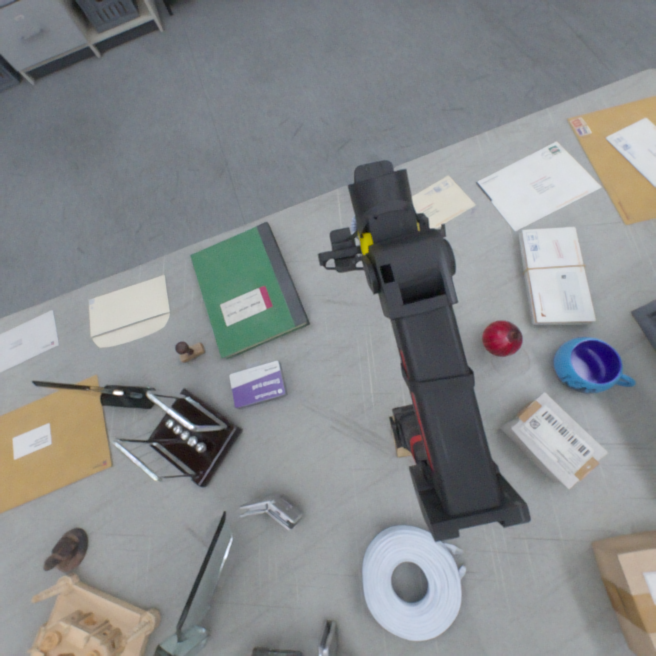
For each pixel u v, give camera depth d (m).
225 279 0.944
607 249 0.839
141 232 2.051
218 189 2.060
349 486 0.770
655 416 0.723
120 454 0.869
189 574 0.765
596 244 0.847
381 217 0.366
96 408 0.912
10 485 0.884
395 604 0.648
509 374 0.789
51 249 2.115
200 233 1.986
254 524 0.776
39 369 0.977
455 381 0.324
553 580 0.668
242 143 2.139
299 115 2.137
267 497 0.758
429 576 0.658
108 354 0.958
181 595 0.755
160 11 2.653
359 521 0.747
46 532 0.839
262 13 2.470
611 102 0.957
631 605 0.583
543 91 1.924
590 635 0.636
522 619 0.658
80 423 0.906
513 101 1.934
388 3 2.311
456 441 0.331
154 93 2.391
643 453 0.707
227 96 2.278
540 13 2.092
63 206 2.206
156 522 0.808
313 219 0.988
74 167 2.294
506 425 0.735
